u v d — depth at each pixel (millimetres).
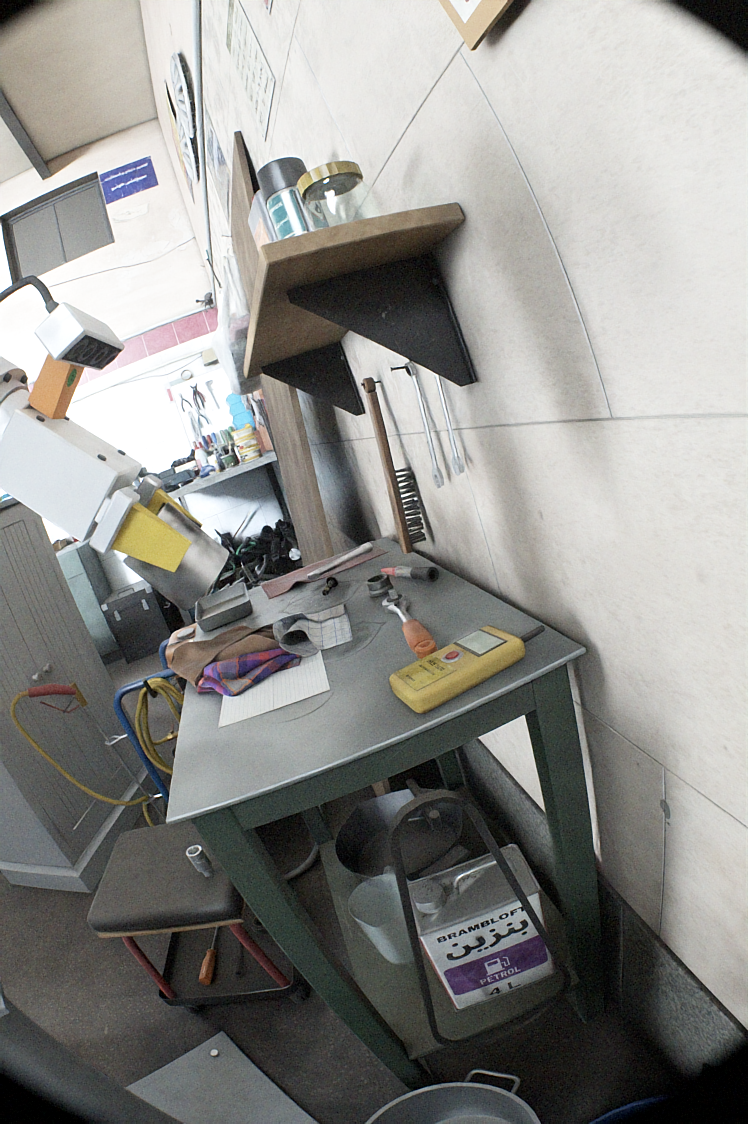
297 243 385
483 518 652
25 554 1738
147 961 860
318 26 442
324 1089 672
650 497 340
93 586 3758
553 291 351
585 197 271
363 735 475
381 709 508
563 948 698
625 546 390
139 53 2580
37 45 1968
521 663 498
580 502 432
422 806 432
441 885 670
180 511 368
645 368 296
